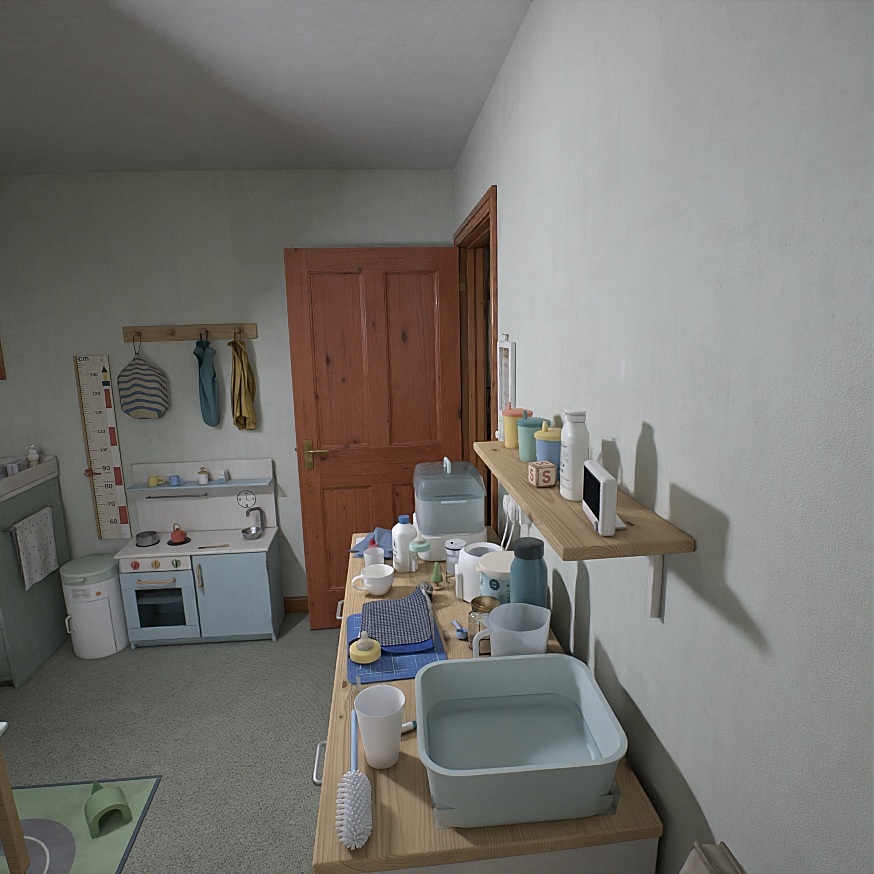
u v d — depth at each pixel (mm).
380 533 1962
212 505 3039
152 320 2868
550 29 1251
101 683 2567
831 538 516
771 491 599
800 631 560
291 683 2566
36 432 2907
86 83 1743
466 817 805
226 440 3022
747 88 601
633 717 969
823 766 530
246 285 2886
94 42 1495
